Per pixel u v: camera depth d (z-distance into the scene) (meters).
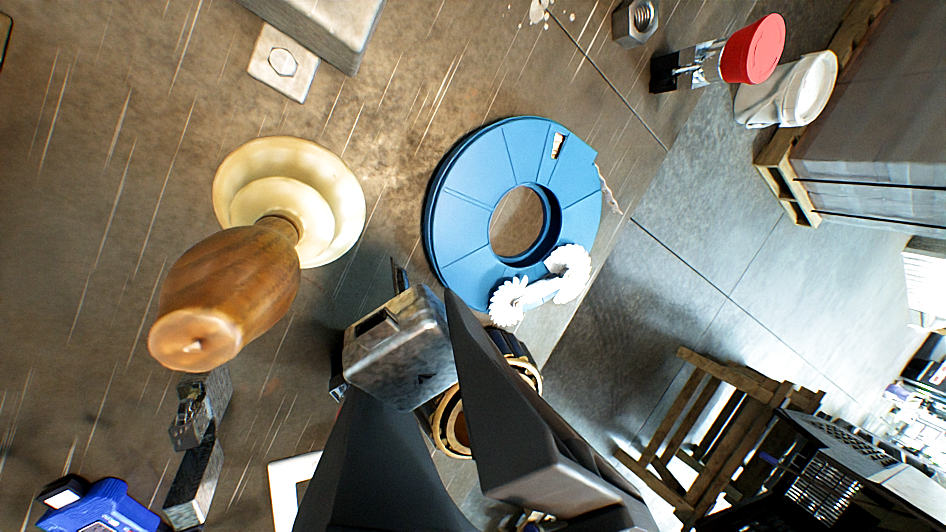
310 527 0.093
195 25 0.144
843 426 5.667
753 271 2.344
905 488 1.212
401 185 0.209
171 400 0.196
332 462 0.105
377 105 0.187
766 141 1.822
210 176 0.166
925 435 13.534
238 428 0.221
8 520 0.182
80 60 0.134
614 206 0.282
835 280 3.198
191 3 0.142
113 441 0.191
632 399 2.252
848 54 1.645
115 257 0.161
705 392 2.397
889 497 1.062
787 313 2.954
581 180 0.245
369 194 0.203
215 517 0.238
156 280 0.172
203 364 0.053
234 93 0.158
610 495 0.088
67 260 0.154
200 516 0.156
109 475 0.196
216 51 0.150
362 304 0.227
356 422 0.115
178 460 0.211
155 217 0.162
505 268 0.244
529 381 0.267
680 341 2.248
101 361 0.174
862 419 7.698
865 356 5.172
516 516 2.142
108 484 0.193
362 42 0.129
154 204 0.160
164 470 0.210
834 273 3.111
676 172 1.586
